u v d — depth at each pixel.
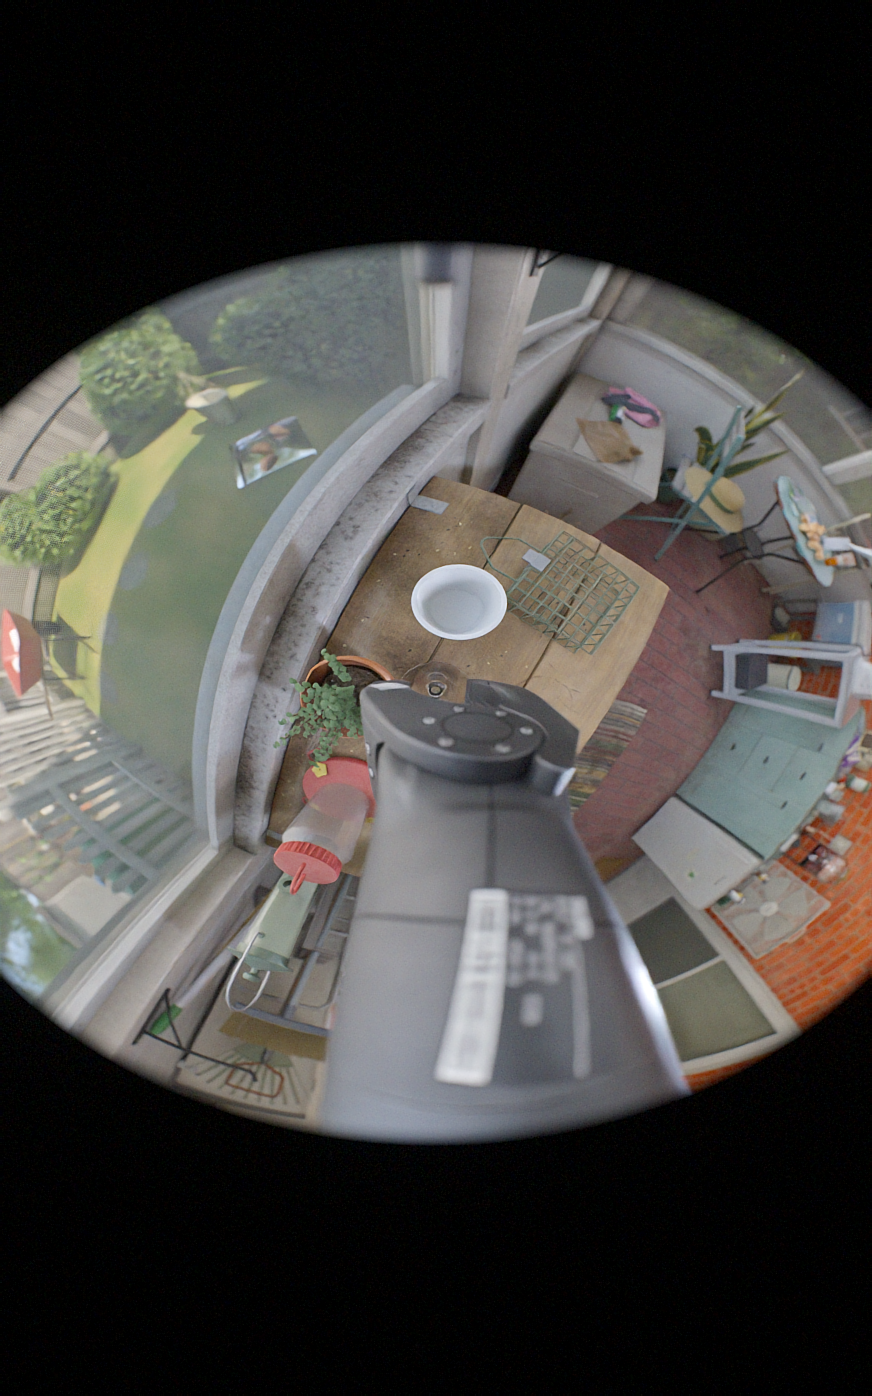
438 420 0.200
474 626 0.309
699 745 1.237
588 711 0.337
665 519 0.674
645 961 0.687
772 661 1.084
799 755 0.601
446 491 0.262
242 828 0.367
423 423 0.202
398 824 0.059
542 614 0.305
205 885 0.264
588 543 0.278
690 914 0.766
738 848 0.658
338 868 0.202
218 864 0.323
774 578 0.855
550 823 0.054
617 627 0.307
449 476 0.379
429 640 0.314
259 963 0.124
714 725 1.204
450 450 0.236
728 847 0.700
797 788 0.539
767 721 0.873
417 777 0.072
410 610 0.305
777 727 0.795
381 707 0.098
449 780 0.071
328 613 0.278
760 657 0.838
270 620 0.258
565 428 0.403
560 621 0.307
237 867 0.341
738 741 1.026
